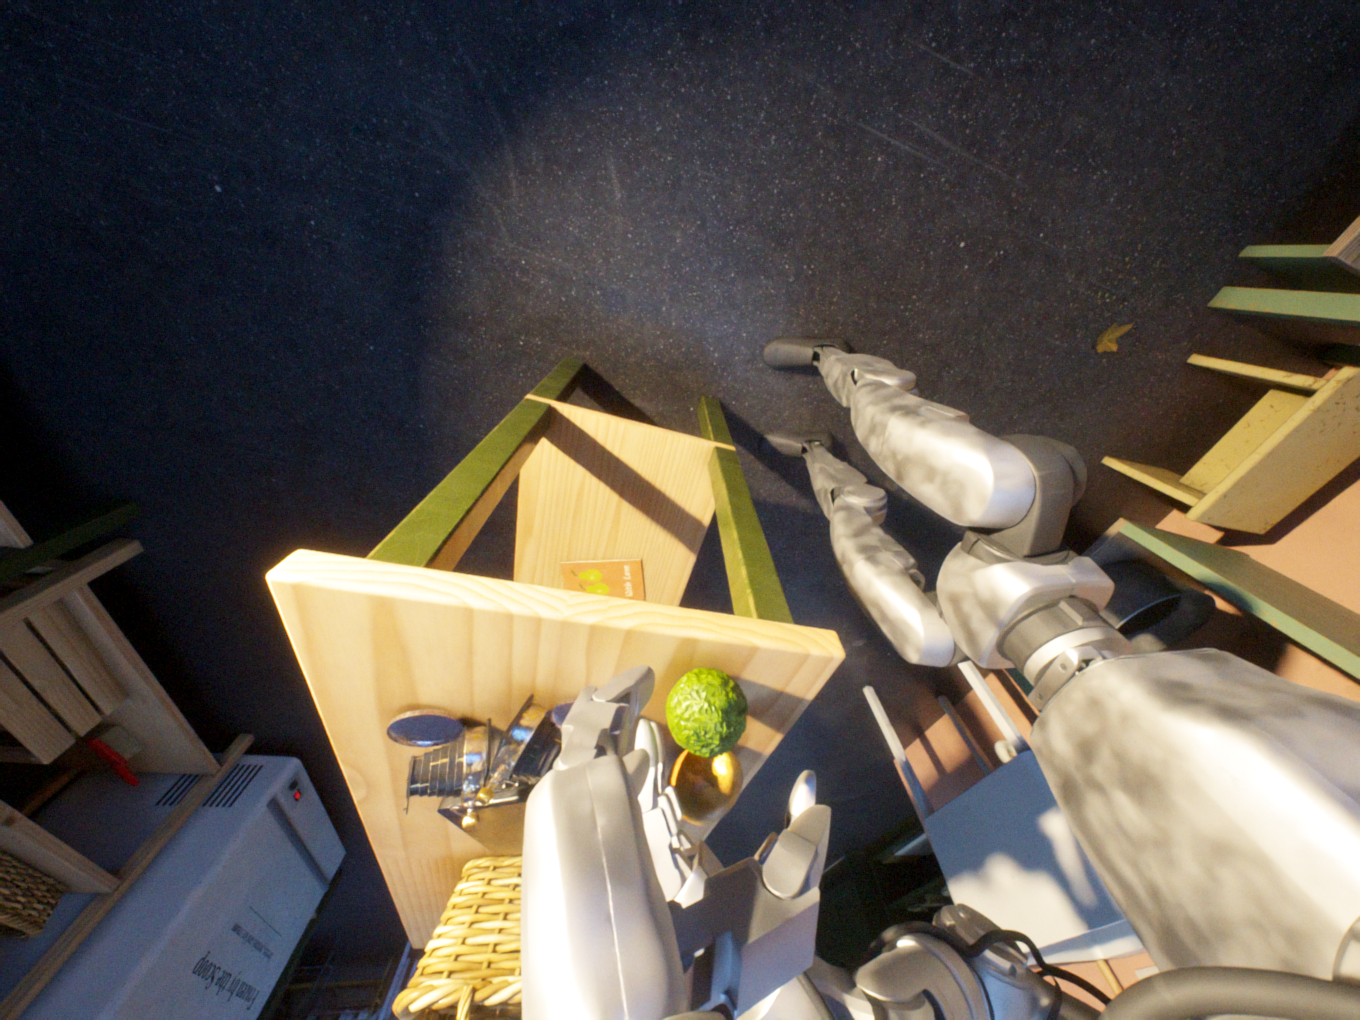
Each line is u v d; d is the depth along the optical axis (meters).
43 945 1.174
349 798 2.030
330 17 0.622
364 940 3.477
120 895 1.263
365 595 0.261
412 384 0.935
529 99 0.688
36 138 0.670
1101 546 1.078
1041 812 1.034
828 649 0.339
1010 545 0.404
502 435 0.535
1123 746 0.272
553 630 0.293
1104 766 0.284
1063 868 0.962
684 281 0.859
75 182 0.703
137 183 0.710
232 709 1.558
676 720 0.294
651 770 0.278
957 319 0.946
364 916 3.108
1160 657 0.293
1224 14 0.695
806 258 0.853
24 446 0.947
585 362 0.937
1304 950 0.189
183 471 1.010
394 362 0.905
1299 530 1.091
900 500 1.234
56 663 1.032
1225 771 0.225
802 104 0.718
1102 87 0.736
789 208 0.802
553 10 0.635
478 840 0.423
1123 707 0.275
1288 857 0.198
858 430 0.579
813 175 0.775
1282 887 0.198
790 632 0.342
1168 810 0.245
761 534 0.522
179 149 0.690
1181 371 1.064
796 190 0.786
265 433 0.973
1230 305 0.931
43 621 0.986
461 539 0.387
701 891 0.245
